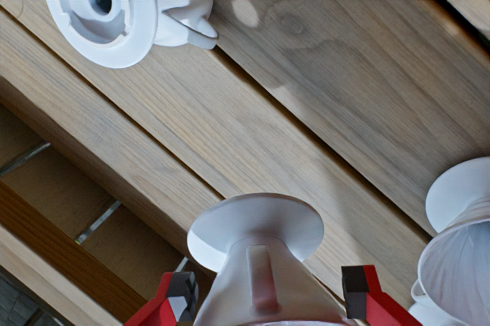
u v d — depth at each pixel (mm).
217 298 186
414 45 256
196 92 344
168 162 408
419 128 283
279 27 284
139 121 392
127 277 478
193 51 323
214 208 218
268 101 322
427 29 248
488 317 258
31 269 427
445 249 266
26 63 413
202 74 332
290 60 294
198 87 340
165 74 347
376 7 252
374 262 368
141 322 164
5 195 418
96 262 432
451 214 296
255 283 155
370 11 255
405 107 279
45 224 424
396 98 278
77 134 443
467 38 242
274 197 214
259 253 160
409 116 282
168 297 175
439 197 294
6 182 462
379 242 353
